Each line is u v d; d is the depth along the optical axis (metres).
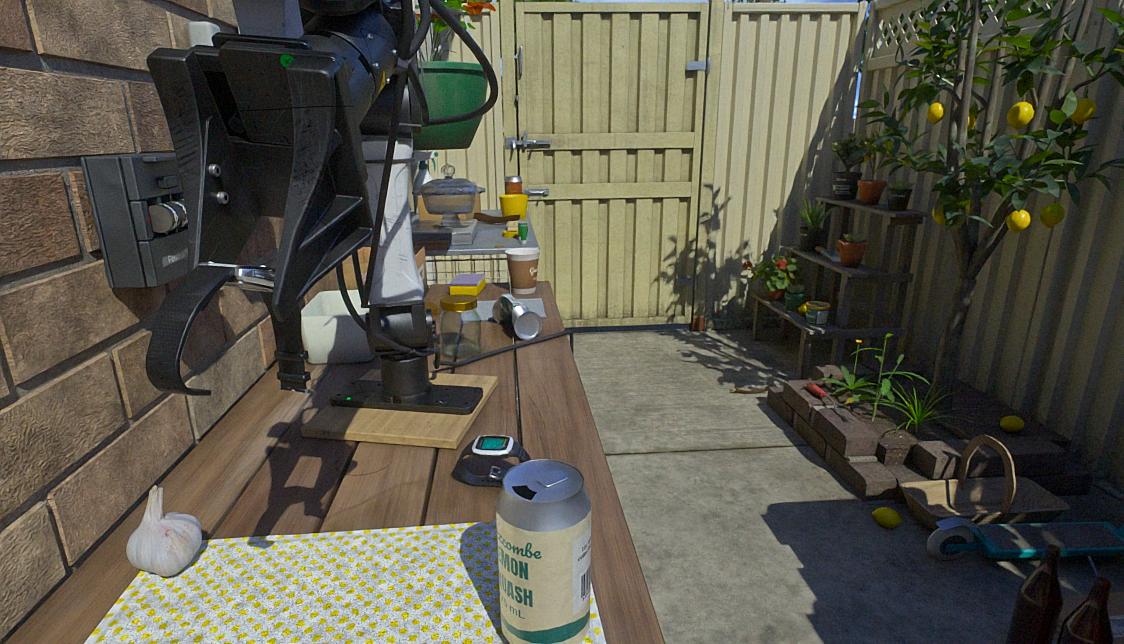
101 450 0.594
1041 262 2.214
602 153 3.344
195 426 0.772
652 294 3.600
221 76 0.326
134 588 0.511
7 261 0.488
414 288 0.752
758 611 1.532
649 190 3.388
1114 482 2.020
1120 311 1.980
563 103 3.233
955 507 1.903
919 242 2.890
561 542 0.399
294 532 0.590
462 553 0.550
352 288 1.314
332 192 0.338
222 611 0.485
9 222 0.491
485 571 0.527
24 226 0.506
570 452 0.731
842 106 3.374
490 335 1.151
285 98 0.308
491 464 0.707
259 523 0.604
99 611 0.495
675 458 2.253
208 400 0.804
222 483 0.675
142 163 0.588
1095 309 2.037
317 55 0.289
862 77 3.268
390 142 0.570
